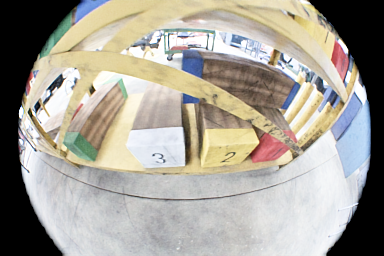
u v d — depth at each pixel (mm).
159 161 302
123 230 269
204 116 293
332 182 347
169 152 265
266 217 329
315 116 929
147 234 282
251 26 75
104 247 177
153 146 236
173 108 307
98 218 265
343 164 390
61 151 263
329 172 414
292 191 389
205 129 273
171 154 275
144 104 315
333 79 57
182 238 290
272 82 264
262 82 267
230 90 292
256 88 286
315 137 255
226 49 2824
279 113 342
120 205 335
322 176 408
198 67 231
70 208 221
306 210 297
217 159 305
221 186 427
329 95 652
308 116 381
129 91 840
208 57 224
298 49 66
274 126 162
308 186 388
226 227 320
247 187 423
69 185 301
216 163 330
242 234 295
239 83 273
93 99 348
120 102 503
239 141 250
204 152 288
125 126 438
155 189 402
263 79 258
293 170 465
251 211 355
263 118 146
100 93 376
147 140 237
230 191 414
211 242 282
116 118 466
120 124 444
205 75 250
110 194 353
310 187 380
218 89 109
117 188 378
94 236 194
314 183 390
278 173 459
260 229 298
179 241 281
